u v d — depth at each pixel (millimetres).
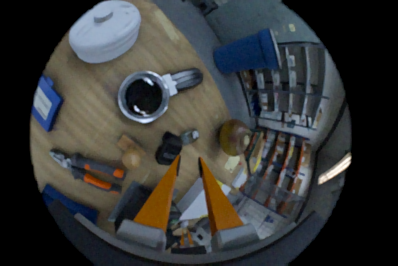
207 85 249
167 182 66
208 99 264
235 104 1863
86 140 112
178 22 726
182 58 185
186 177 289
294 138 1863
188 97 224
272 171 2285
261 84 1483
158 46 144
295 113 1486
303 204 968
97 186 116
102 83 109
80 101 90
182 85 189
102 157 138
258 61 793
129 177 181
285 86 1193
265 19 402
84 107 99
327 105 575
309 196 961
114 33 59
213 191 59
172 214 181
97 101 113
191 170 294
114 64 110
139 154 125
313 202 751
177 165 94
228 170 468
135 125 169
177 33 153
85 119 105
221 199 51
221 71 1401
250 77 1558
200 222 462
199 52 1063
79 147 103
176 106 212
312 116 1005
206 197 62
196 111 249
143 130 181
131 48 116
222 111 315
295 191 1172
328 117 650
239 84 1822
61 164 67
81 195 103
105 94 119
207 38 1054
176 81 179
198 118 259
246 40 697
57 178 60
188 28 835
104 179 144
